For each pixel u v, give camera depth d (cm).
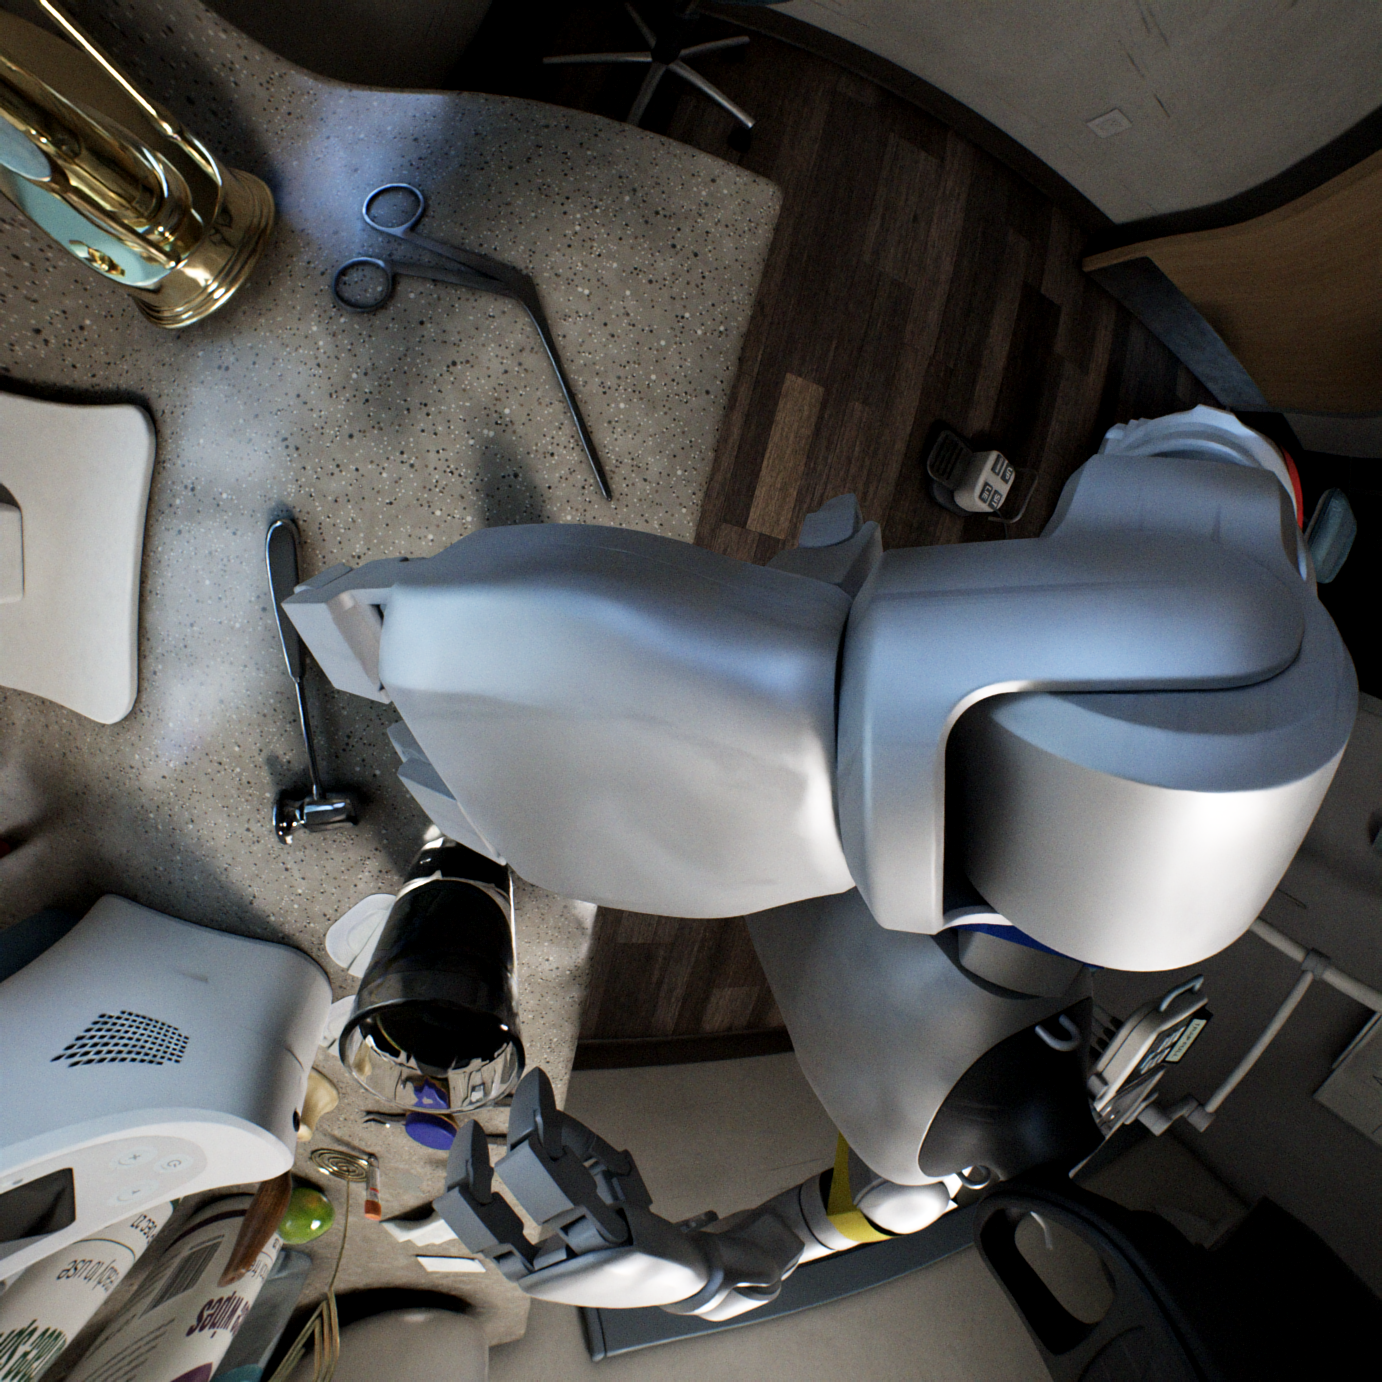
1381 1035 90.5
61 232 13.0
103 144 11.8
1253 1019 123.7
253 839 29.2
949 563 6.7
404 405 26.4
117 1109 15.2
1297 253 77.0
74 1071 15.8
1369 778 107.6
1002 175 122.9
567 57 77.7
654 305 29.0
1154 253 112.3
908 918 6.5
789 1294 83.1
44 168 10.2
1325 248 73.8
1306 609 5.0
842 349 123.8
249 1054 22.1
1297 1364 10.2
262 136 18.1
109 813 25.0
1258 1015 122.3
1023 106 93.9
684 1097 144.2
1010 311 135.0
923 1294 82.5
